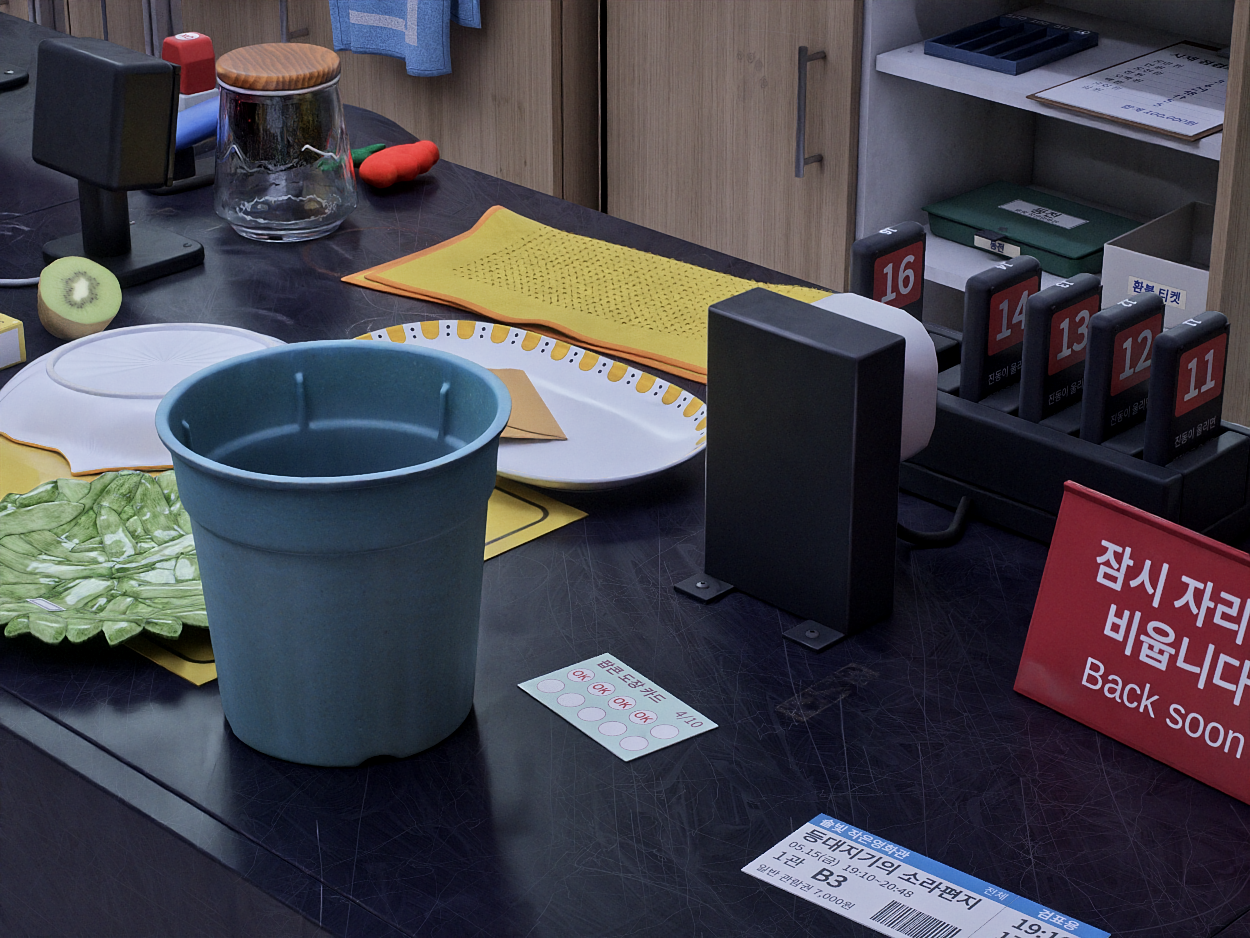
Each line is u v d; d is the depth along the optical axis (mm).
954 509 1537
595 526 1517
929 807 1254
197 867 1228
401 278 1848
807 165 3342
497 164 3655
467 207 1991
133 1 4131
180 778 1277
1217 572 1263
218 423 1319
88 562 1457
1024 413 1503
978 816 1247
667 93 3474
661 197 3539
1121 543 1301
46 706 1337
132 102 1795
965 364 1521
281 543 1220
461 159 3704
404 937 1161
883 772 1282
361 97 3815
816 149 3323
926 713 1331
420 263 1874
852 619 1398
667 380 1703
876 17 3232
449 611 1271
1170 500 1431
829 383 1352
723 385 1406
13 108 2204
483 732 1315
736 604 1434
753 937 1161
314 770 1283
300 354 1337
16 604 1394
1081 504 1317
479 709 1335
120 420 1582
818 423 1366
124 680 1360
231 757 1294
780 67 3324
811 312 1387
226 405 1321
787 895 1190
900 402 1372
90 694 1348
